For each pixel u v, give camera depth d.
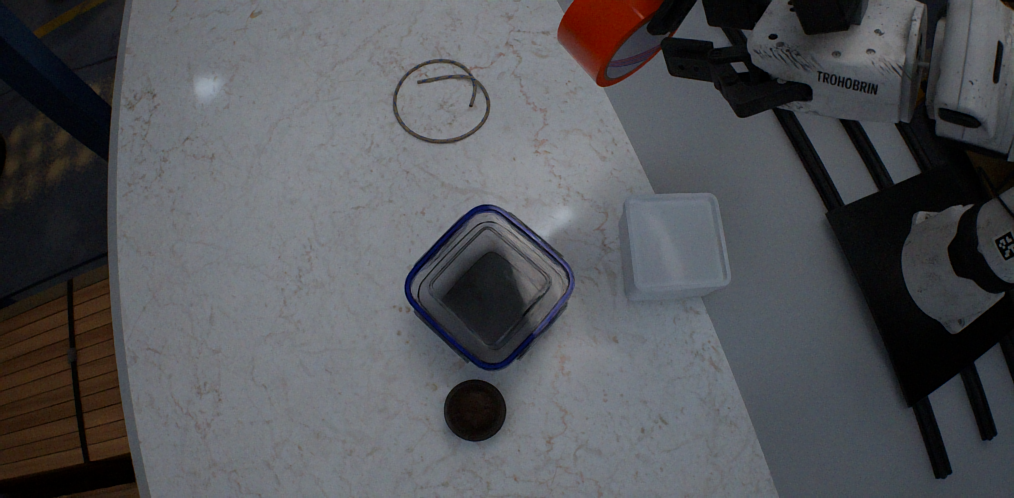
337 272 0.642
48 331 0.928
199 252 0.648
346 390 0.593
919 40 0.236
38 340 0.919
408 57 0.752
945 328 0.593
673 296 0.615
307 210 0.669
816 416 0.584
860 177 0.697
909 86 0.237
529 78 0.740
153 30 0.789
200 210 0.669
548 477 0.564
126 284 0.630
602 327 0.622
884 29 0.245
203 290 0.630
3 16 0.564
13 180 1.640
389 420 0.583
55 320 0.937
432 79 0.733
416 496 0.554
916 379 0.571
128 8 0.815
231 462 0.558
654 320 0.625
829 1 0.211
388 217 0.667
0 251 1.531
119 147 0.705
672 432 0.581
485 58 0.751
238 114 0.721
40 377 0.890
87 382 0.895
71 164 1.660
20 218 1.581
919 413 0.572
